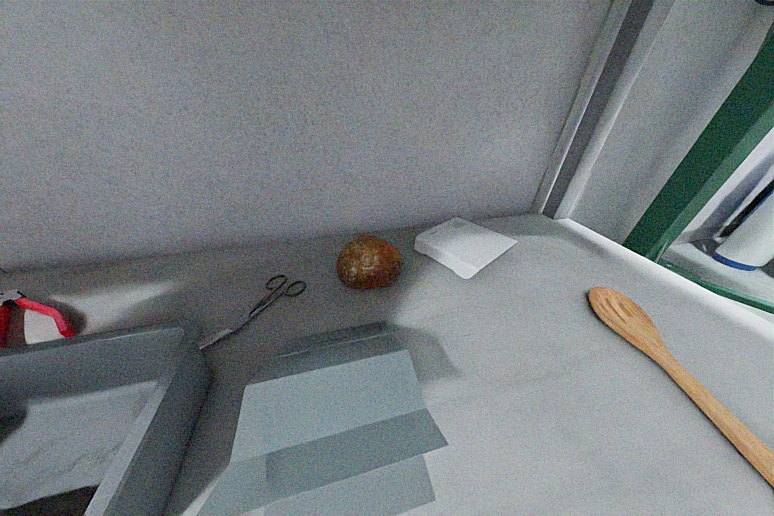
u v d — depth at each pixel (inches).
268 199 16.99
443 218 21.86
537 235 19.07
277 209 17.57
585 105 18.81
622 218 28.52
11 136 12.04
